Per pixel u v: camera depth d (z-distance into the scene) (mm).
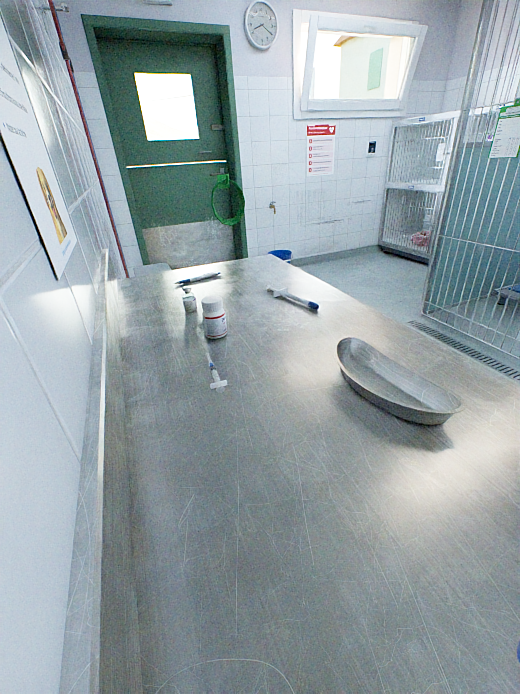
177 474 337
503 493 299
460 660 203
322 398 430
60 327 284
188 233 3458
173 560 264
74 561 182
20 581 131
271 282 841
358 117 3351
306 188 3497
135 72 2714
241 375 486
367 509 293
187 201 3315
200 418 409
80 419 272
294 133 3195
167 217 3308
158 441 379
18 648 119
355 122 3385
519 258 2743
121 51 2621
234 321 650
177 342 586
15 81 347
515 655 204
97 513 208
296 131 3194
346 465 335
